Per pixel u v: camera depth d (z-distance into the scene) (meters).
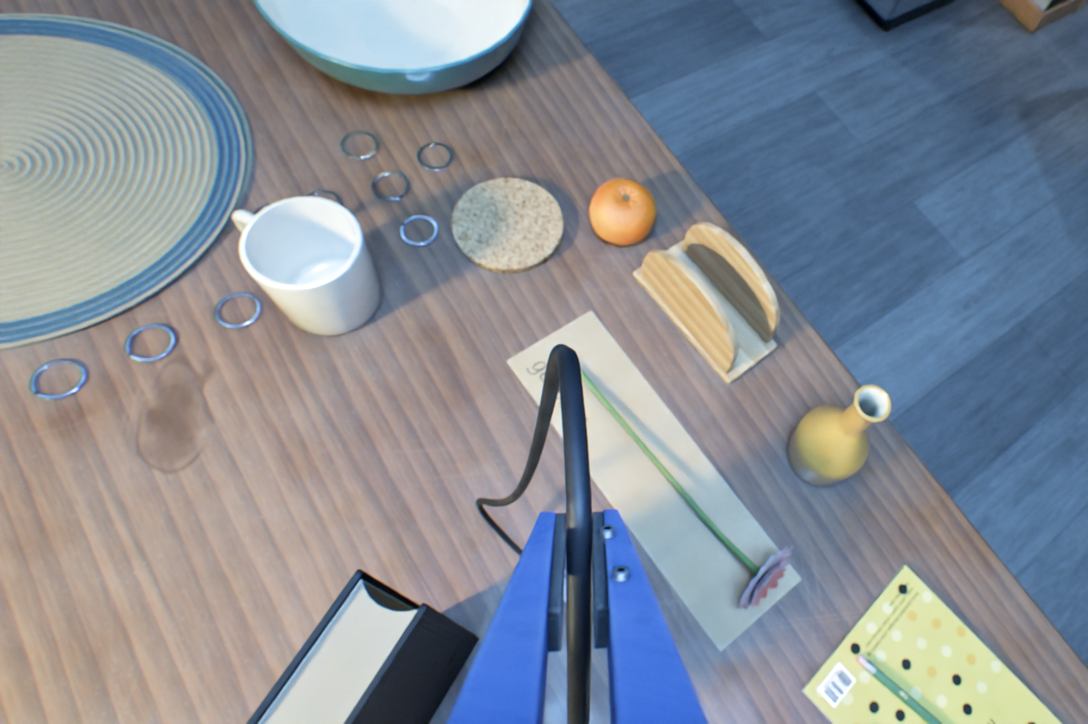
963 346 1.667
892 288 1.694
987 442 1.576
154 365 0.594
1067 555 1.505
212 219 0.647
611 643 0.100
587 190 0.748
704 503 0.638
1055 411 1.646
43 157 0.639
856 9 2.072
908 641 0.619
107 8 0.721
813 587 0.628
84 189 0.634
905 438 1.540
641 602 0.109
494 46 0.700
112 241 0.621
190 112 0.685
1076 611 1.458
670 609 0.596
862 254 1.717
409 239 0.685
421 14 0.788
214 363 0.604
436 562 0.575
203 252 0.635
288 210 0.585
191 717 0.505
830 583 0.632
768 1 2.010
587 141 0.773
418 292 0.665
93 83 0.678
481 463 0.614
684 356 0.693
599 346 0.679
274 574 0.550
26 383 0.571
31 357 0.579
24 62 0.672
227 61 0.724
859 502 0.668
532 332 0.672
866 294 1.672
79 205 0.627
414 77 0.677
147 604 0.527
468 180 0.724
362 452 0.598
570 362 0.149
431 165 0.723
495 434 0.626
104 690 0.503
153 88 0.687
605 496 0.624
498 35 0.774
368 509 0.581
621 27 1.859
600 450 0.639
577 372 0.147
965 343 1.672
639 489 0.631
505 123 0.761
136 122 0.671
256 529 0.560
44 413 0.564
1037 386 1.664
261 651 0.528
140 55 0.697
